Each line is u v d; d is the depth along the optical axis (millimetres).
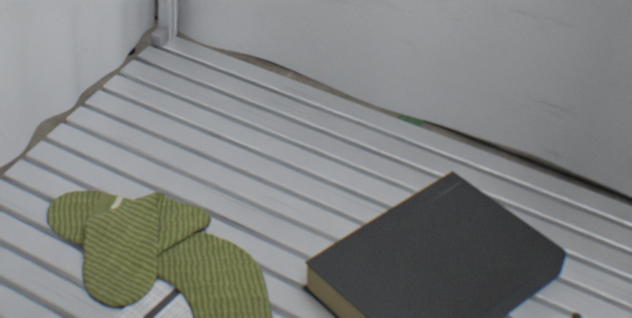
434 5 1182
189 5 1375
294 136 1233
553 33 1130
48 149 1203
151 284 1028
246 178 1169
